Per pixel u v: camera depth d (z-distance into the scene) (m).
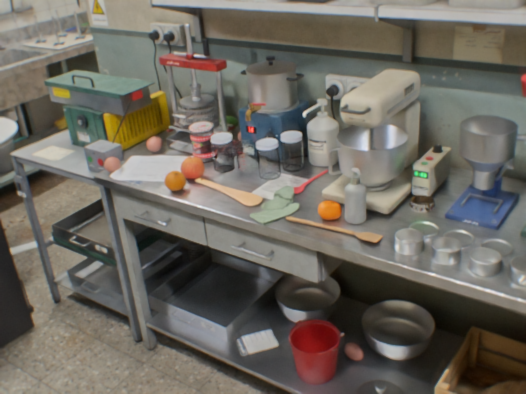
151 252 3.054
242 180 2.075
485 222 1.682
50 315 2.866
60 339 2.703
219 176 2.118
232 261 2.800
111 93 2.360
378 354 2.245
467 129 1.722
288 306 2.503
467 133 1.627
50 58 3.865
